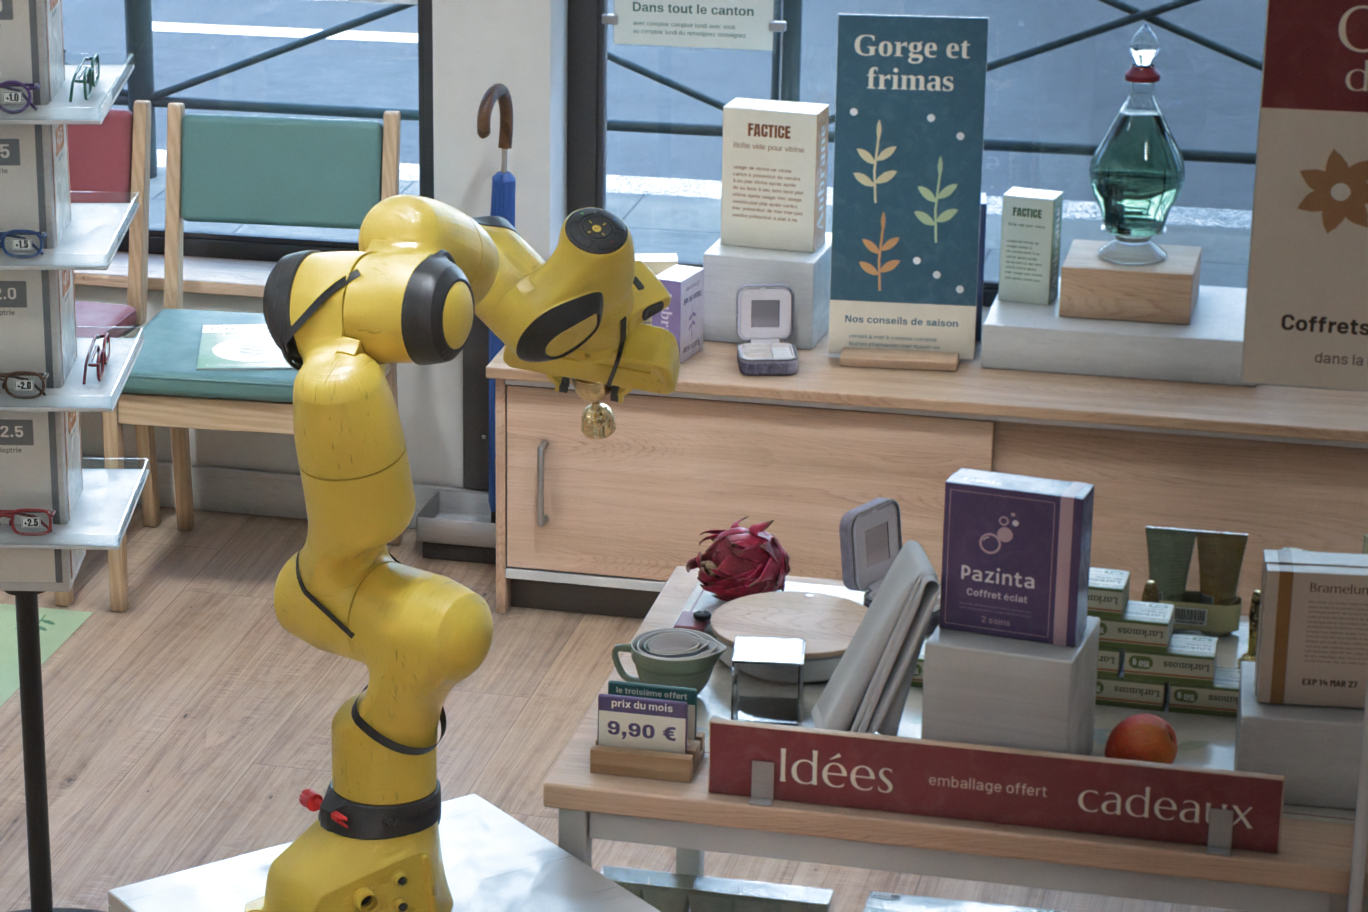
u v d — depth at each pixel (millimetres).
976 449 6313
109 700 6374
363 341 3723
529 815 5884
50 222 4936
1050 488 3973
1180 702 4222
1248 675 4067
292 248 7165
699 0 6710
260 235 7194
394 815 3880
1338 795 3967
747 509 6483
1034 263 6474
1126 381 6335
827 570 6474
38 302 4976
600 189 6932
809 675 4325
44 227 4939
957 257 6397
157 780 6053
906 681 4094
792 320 6486
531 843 4113
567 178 6940
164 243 7248
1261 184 3610
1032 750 3931
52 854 5799
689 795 4055
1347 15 3530
